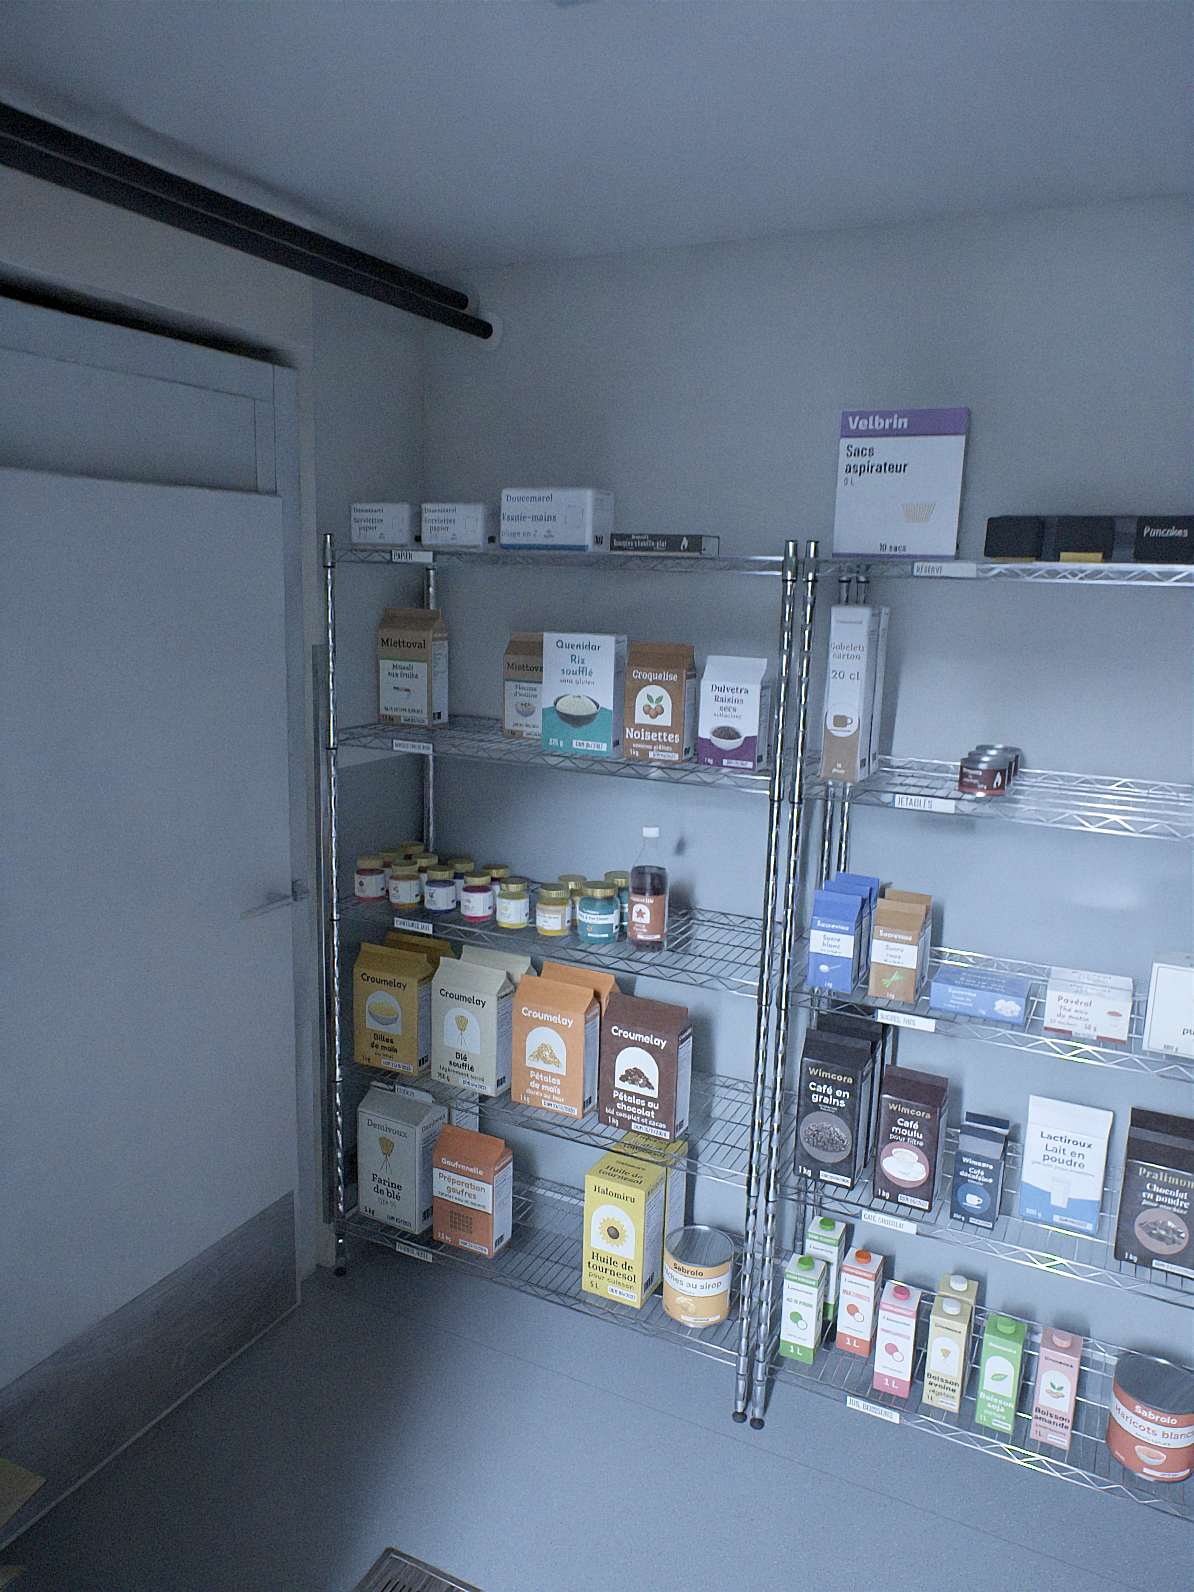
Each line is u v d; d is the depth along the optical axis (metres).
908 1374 2.305
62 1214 2.111
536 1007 2.569
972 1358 2.659
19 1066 1.992
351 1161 2.946
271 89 1.769
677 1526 2.185
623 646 2.375
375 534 2.557
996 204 2.211
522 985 2.616
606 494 2.351
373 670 2.842
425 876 2.751
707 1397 2.530
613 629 2.772
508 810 2.990
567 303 2.690
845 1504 2.248
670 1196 2.672
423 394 2.901
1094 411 2.237
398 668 2.710
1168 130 1.829
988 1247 2.602
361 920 2.706
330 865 2.718
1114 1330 2.506
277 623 2.447
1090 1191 2.162
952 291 2.316
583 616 2.803
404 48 1.616
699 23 1.518
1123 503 2.240
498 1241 2.756
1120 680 2.293
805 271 2.438
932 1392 2.294
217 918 2.384
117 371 2.098
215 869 2.363
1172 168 1.994
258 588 2.384
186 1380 2.451
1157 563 1.998
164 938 2.259
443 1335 2.709
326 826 2.743
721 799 2.718
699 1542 2.151
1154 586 2.239
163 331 2.703
